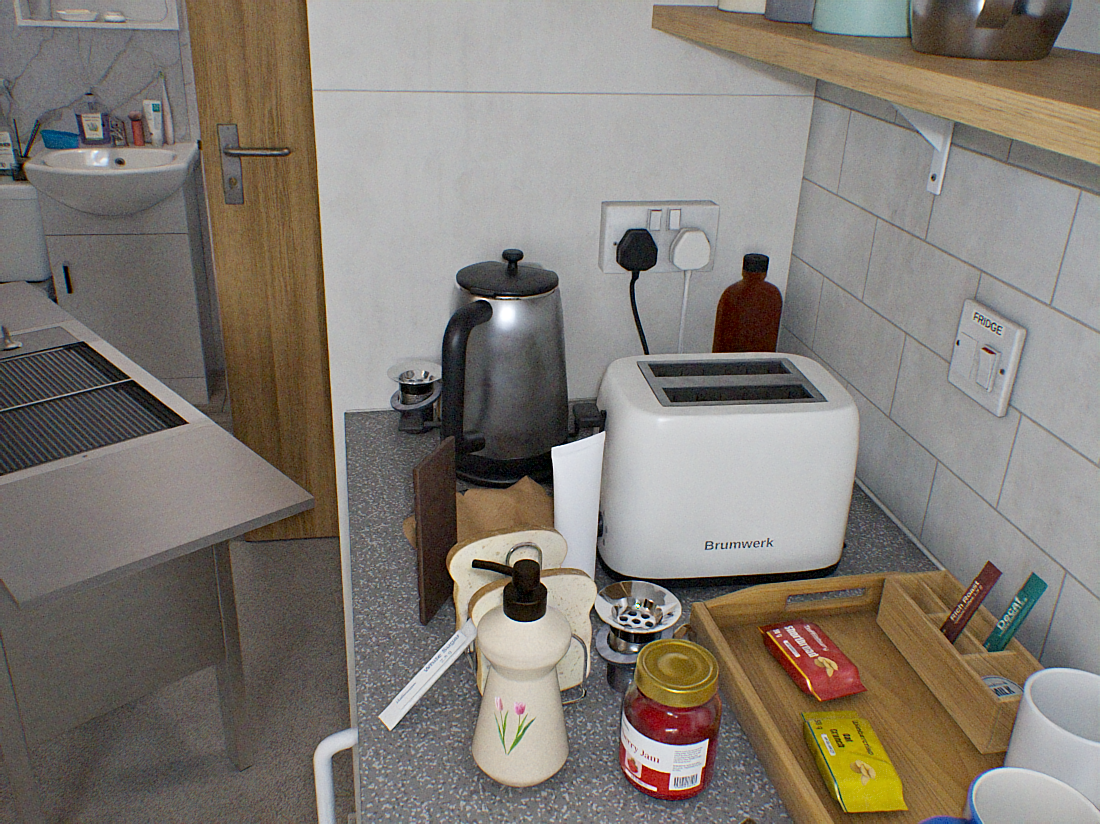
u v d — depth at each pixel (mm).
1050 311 858
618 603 842
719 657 848
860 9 846
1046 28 699
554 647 699
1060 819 636
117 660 1668
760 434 910
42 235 3181
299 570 2541
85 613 1600
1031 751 697
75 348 1903
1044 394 870
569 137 1216
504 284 1071
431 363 1272
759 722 774
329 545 2648
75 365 1832
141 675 1710
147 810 1844
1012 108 562
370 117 1160
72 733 2009
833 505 957
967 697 797
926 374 1044
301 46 2151
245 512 1394
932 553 1051
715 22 984
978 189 945
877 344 1136
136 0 3100
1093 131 504
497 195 1229
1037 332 875
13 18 3063
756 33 891
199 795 1879
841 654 856
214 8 2093
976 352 944
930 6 715
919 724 811
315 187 2281
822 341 1266
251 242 2309
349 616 1447
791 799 726
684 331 1360
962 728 806
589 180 1244
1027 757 702
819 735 768
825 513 958
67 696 1629
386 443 1234
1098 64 710
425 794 736
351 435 1250
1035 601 816
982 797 641
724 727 811
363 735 788
